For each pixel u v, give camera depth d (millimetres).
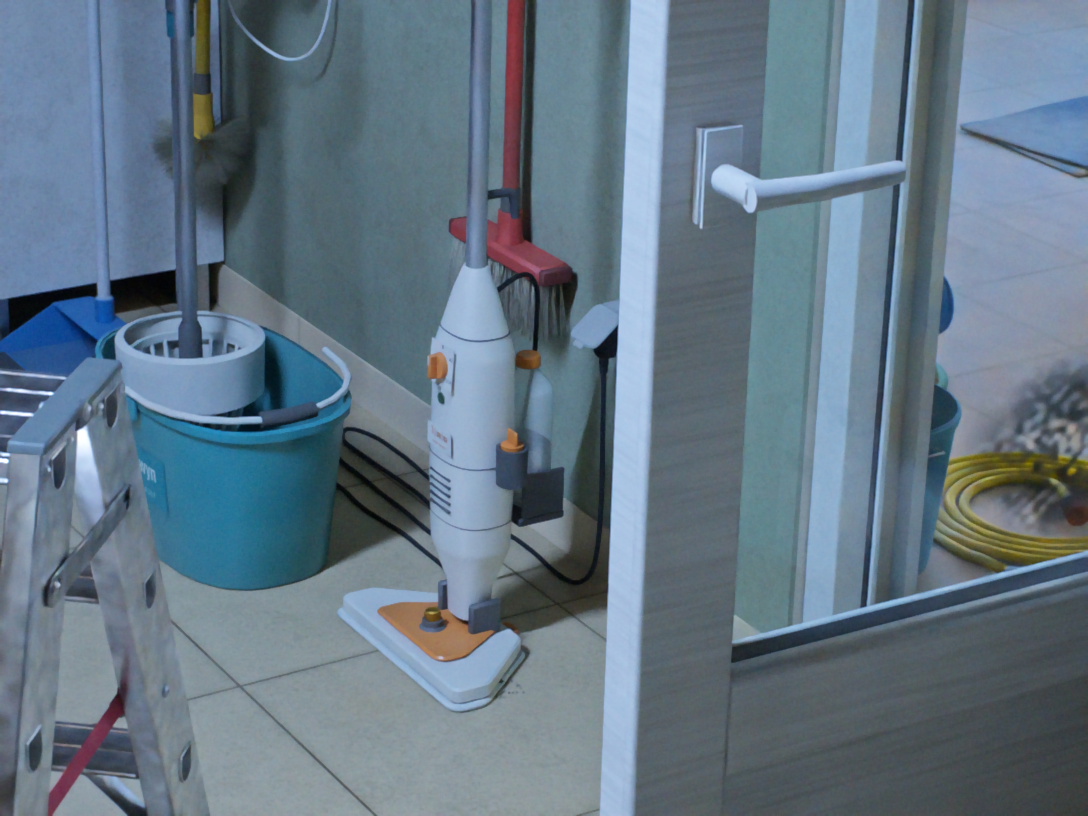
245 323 3929
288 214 4455
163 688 2659
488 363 3399
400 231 4130
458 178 3945
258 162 4517
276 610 3683
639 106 1979
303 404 3646
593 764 3325
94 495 2428
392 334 4216
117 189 4542
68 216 4511
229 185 4633
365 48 4117
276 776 3279
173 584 3747
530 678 3524
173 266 4649
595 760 3334
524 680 3518
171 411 3629
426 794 3249
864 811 2330
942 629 2270
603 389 3591
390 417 4266
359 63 4142
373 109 4131
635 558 2082
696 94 1948
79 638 3593
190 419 3619
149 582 2600
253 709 3429
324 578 3776
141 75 4493
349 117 4204
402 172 4089
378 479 4089
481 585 3540
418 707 3445
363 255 4251
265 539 3696
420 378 4163
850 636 2238
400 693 3478
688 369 2033
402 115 4055
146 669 2599
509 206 3405
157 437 3696
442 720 3416
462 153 3921
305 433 3631
